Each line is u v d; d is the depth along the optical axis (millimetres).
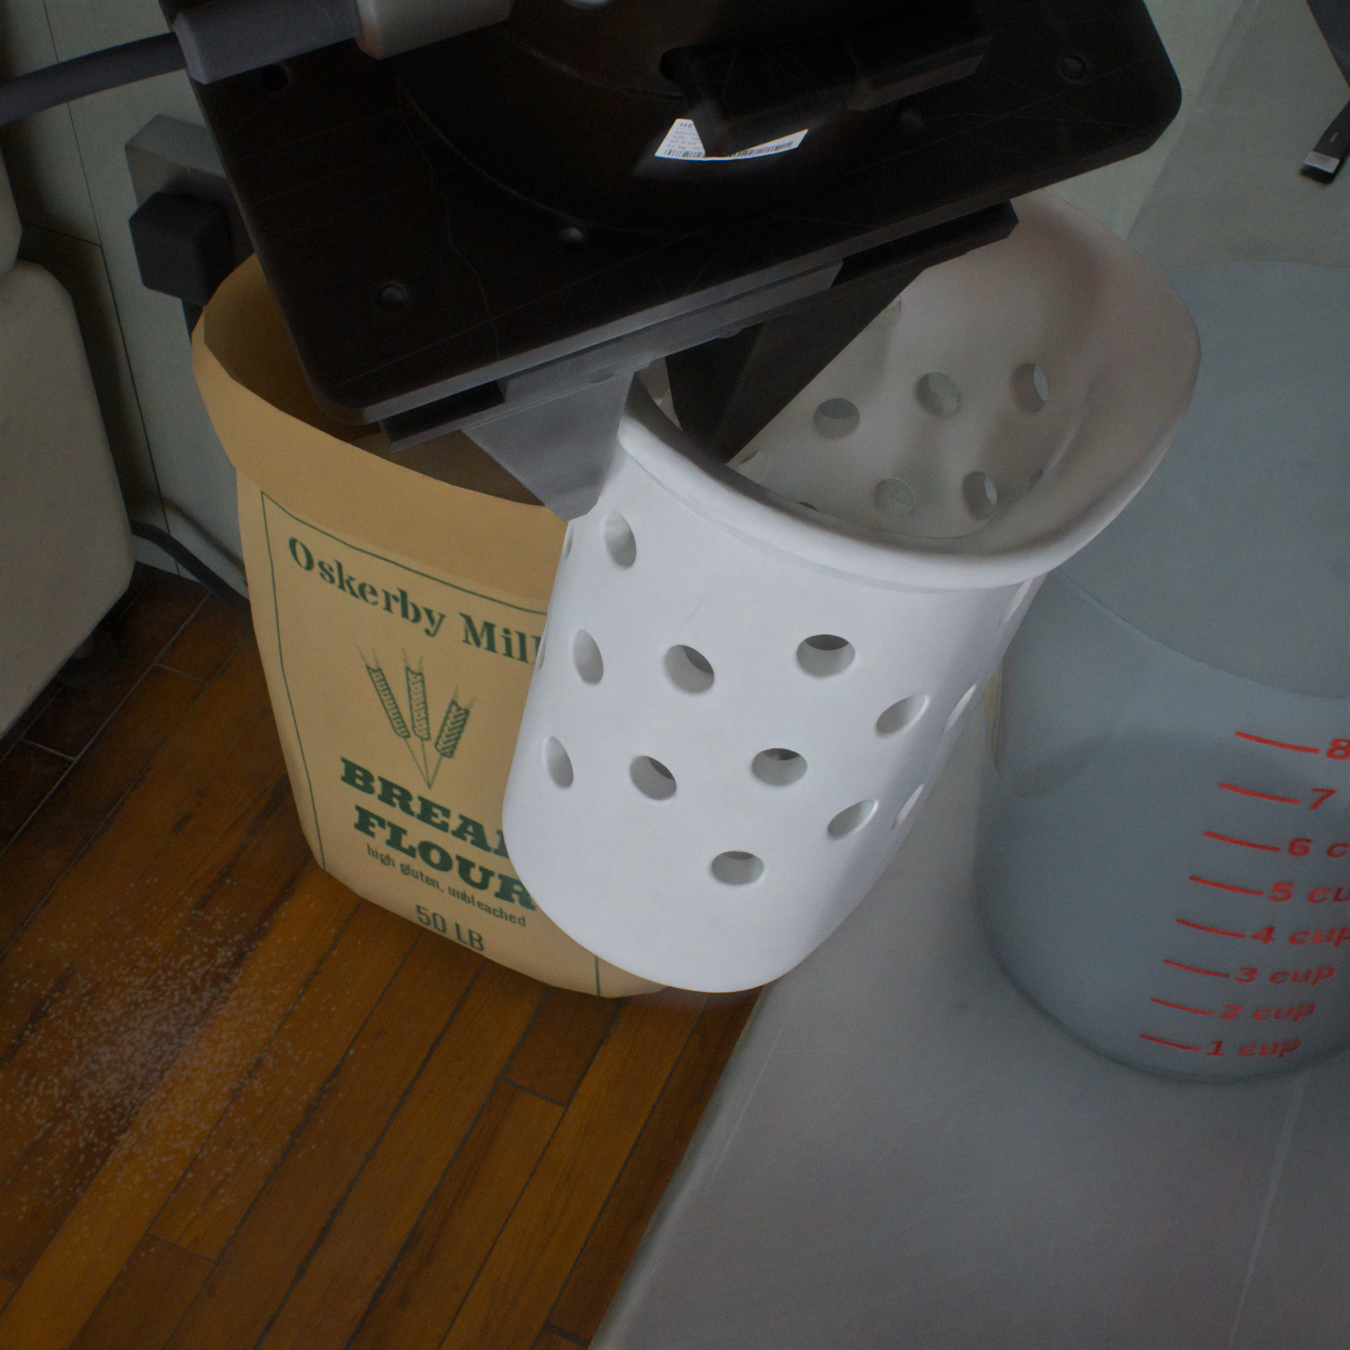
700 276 229
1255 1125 560
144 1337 1462
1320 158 830
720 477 300
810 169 223
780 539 298
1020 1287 530
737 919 364
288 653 1491
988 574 303
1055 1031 578
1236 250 799
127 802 1759
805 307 265
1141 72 240
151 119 1521
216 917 1687
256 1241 1509
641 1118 1577
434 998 1641
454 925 1633
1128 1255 536
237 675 1850
